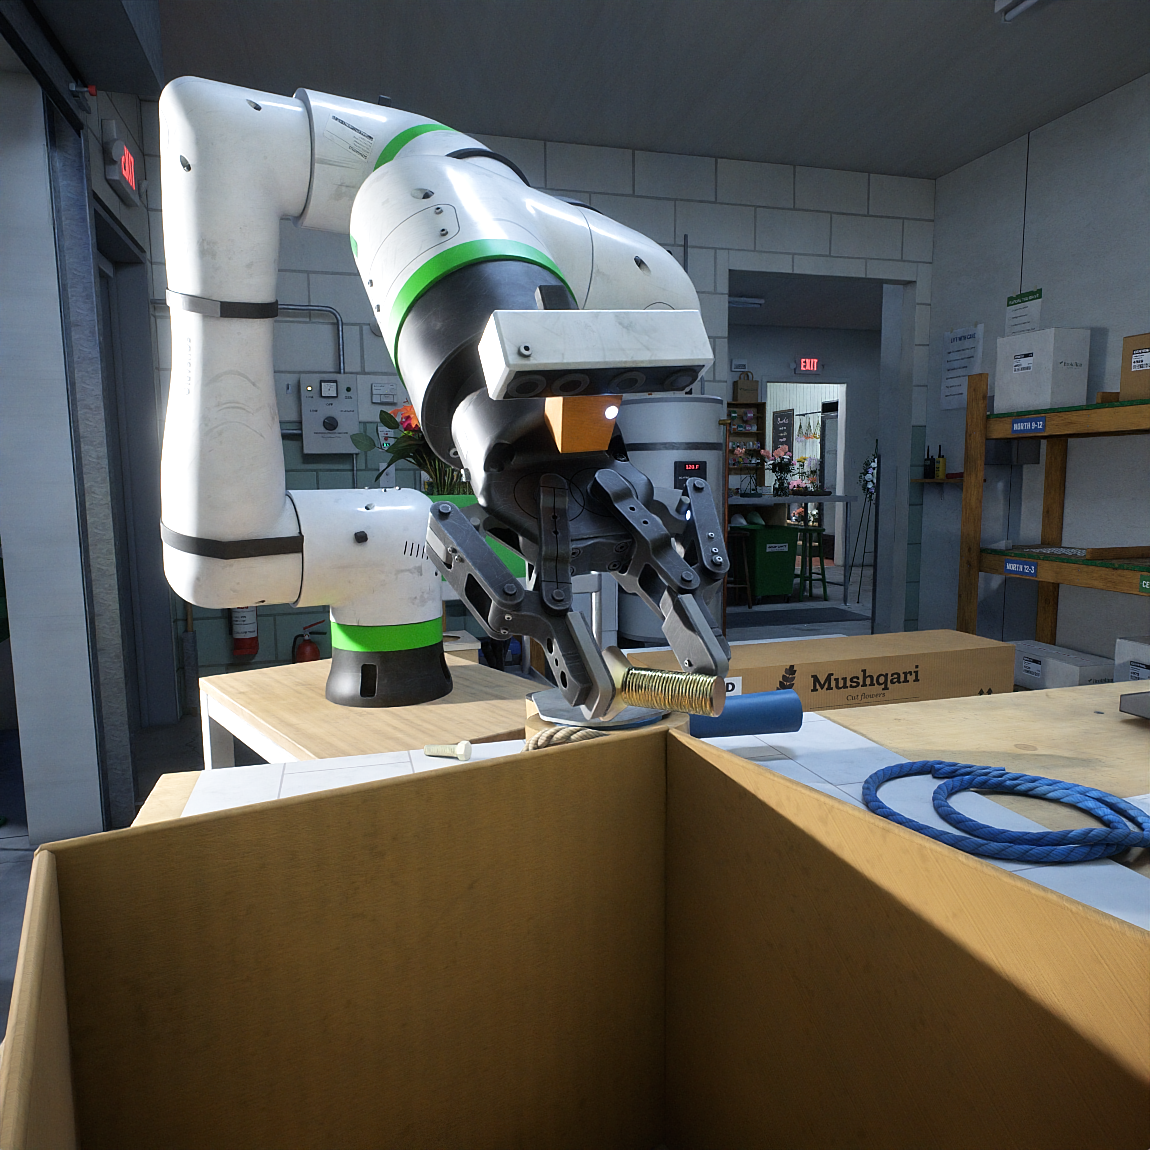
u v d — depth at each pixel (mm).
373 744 843
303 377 3770
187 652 3817
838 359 9488
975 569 3814
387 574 969
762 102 3666
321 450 3827
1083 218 3749
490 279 400
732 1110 245
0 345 2359
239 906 203
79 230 2440
